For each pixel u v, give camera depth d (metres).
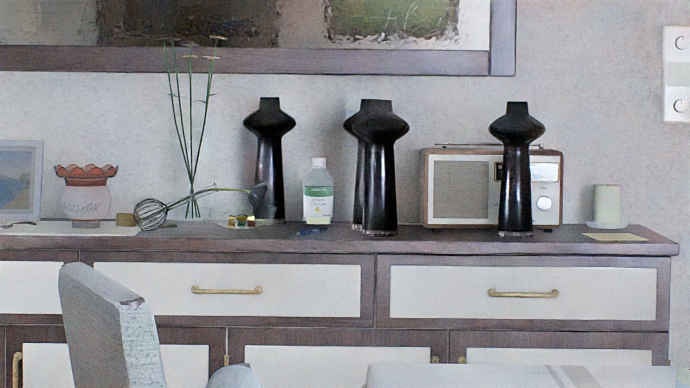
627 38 3.884
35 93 3.887
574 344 3.479
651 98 3.893
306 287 3.465
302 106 3.891
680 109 3.867
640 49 3.885
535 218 3.635
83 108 3.890
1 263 3.459
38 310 3.466
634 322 3.477
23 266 3.460
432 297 3.467
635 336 3.479
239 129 3.894
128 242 3.443
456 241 3.448
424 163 3.624
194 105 3.890
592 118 3.896
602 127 3.897
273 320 3.473
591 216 3.911
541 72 3.888
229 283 3.464
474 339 3.478
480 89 3.890
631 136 3.899
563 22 3.880
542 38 3.883
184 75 3.885
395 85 3.889
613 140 3.900
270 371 3.477
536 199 3.633
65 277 2.005
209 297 3.465
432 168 3.616
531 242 3.448
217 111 3.891
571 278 3.466
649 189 3.908
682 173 3.905
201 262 3.464
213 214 3.908
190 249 3.446
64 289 2.003
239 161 3.899
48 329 3.473
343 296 3.466
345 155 3.899
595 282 3.467
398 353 3.475
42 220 3.811
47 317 3.471
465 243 3.446
